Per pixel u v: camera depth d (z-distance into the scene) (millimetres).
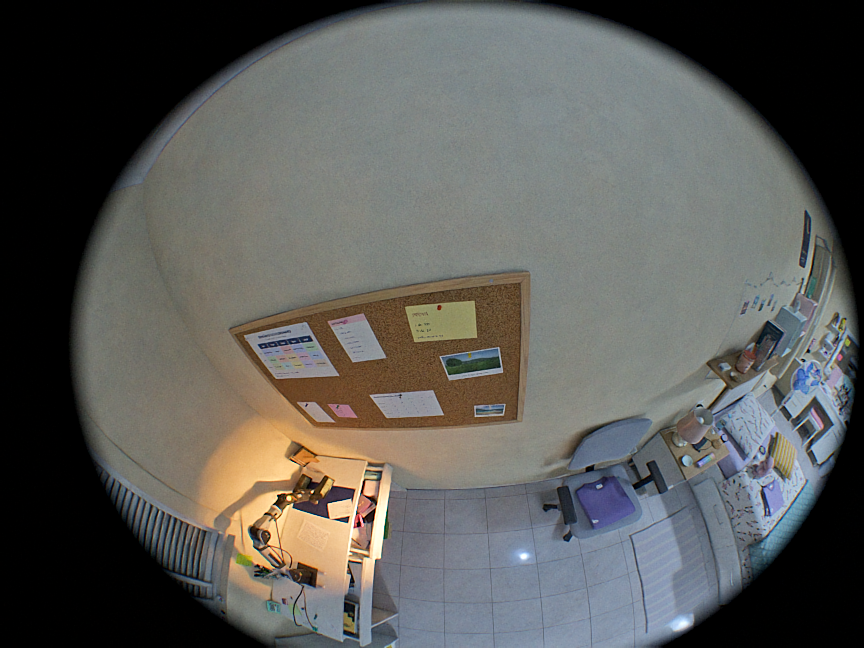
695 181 235
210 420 522
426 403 680
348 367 577
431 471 1165
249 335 493
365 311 466
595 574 660
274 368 582
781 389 987
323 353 542
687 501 850
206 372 556
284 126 177
